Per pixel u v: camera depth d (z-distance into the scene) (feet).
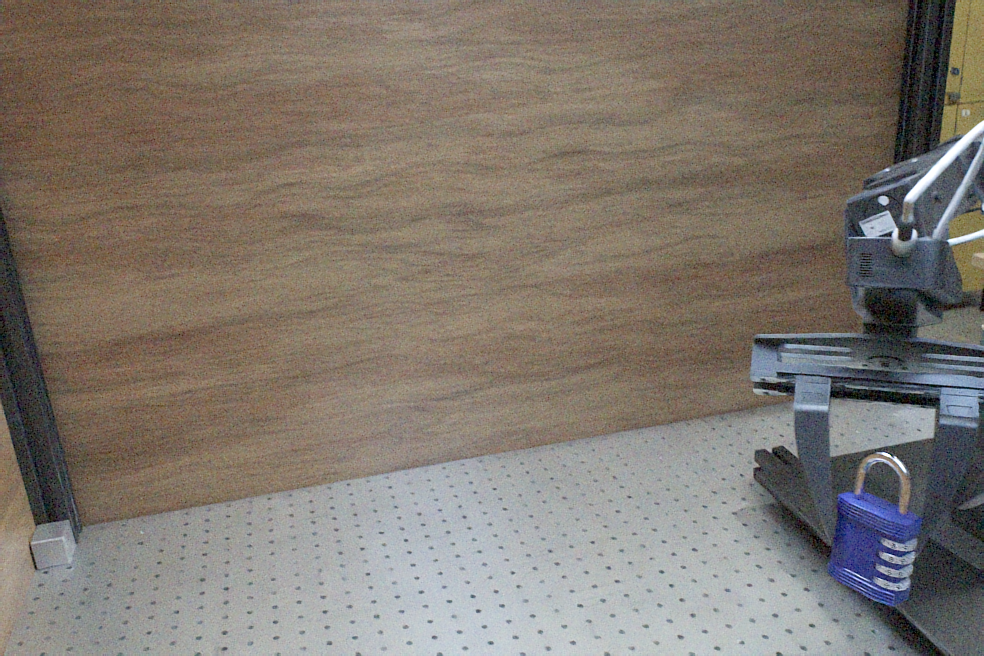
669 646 2.851
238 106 3.311
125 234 3.360
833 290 4.232
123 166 3.281
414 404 3.887
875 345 1.728
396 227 3.609
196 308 3.517
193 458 3.718
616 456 3.999
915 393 1.773
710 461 3.900
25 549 3.354
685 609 3.011
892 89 3.959
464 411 3.958
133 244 3.379
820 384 1.753
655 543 3.366
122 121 3.230
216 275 3.494
